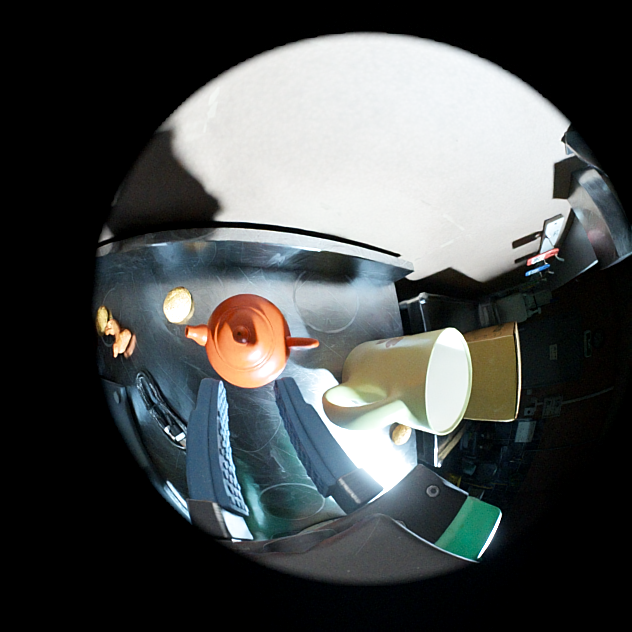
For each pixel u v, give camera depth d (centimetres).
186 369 8.0
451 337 14.5
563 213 8.6
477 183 10.4
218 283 12.2
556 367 95.8
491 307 81.5
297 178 9.4
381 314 24.7
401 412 9.3
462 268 34.8
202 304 10.7
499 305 77.4
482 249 25.2
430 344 10.8
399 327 26.4
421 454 30.3
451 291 58.3
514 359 22.2
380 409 8.8
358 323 21.8
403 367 11.3
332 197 12.5
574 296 78.1
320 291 19.7
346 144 7.3
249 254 12.6
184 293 8.7
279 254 14.2
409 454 20.7
